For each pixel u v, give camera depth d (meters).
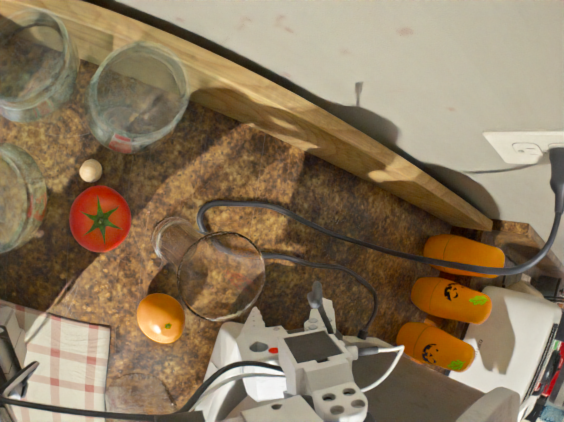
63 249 0.271
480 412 0.172
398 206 0.504
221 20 0.219
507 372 0.447
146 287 0.318
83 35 0.207
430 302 0.498
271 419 0.118
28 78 0.234
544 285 0.875
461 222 0.534
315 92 0.307
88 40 0.216
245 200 0.369
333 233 0.427
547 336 0.420
